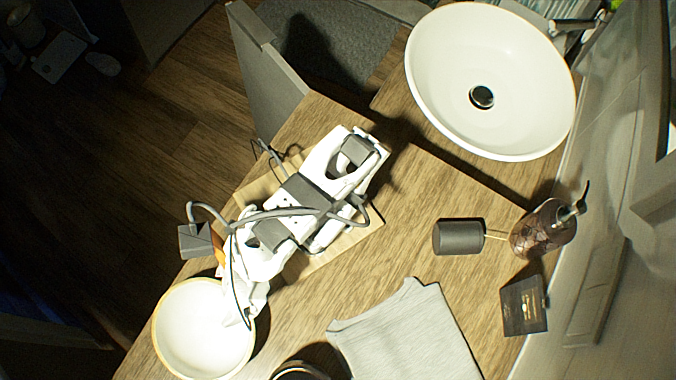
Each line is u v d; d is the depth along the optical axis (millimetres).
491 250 662
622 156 585
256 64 994
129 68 1880
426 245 665
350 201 497
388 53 1914
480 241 617
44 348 879
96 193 1645
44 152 1714
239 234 442
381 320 617
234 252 446
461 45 960
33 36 1875
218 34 1949
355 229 655
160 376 581
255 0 2034
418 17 2006
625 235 469
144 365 586
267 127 1307
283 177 684
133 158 1706
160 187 1660
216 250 441
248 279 455
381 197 693
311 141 728
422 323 609
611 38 879
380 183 702
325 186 446
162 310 562
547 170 900
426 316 613
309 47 1912
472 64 966
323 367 595
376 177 706
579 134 873
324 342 609
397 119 937
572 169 821
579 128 892
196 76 1857
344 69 1868
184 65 1881
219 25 1971
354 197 494
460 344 594
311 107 752
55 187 1651
